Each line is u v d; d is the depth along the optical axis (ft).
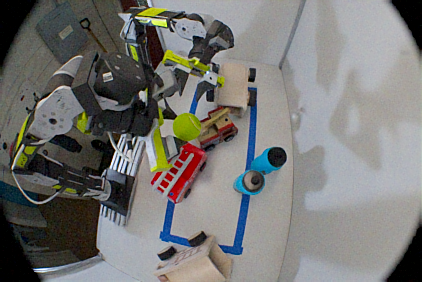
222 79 1.220
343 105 0.893
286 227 1.460
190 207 1.639
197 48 0.979
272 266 1.231
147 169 1.857
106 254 1.247
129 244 1.379
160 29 2.245
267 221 1.521
